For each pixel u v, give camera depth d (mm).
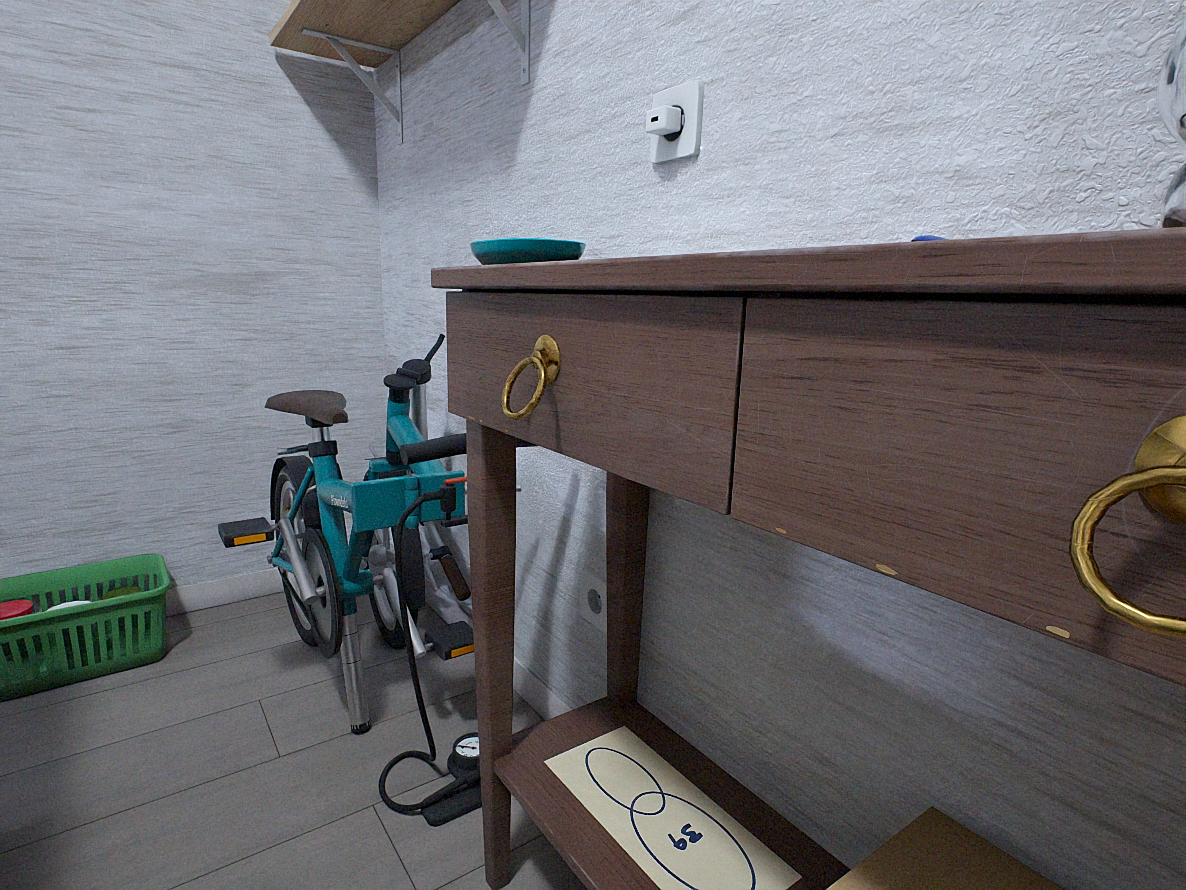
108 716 1217
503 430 648
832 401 345
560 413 560
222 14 1429
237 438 1606
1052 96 492
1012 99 513
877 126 603
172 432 1526
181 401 1524
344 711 1247
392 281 1667
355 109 1616
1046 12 489
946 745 611
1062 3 481
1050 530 268
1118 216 467
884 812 672
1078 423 257
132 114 1375
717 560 829
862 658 674
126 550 1519
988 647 571
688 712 906
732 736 841
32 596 1435
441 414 1500
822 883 668
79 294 1382
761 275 358
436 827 981
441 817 983
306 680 1343
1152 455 237
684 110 782
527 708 1269
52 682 1289
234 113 1476
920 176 576
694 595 871
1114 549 251
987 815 587
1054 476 265
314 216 1610
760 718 798
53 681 1289
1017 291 260
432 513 1038
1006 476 280
